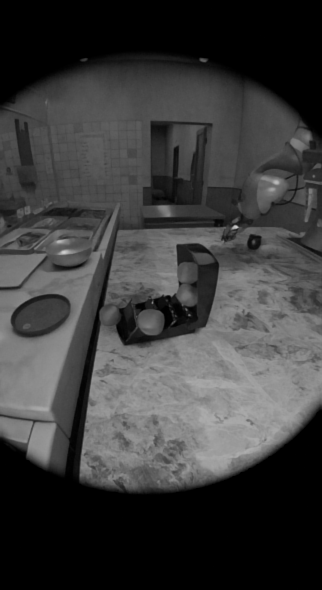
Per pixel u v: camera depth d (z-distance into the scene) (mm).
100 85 2704
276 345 467
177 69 2631
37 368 400
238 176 3433
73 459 454
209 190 3643
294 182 2134
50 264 857
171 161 7559
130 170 3391
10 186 3342
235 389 374
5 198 3435
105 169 3351
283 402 337
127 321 520
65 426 383
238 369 415
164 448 286
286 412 318
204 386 384
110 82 2693
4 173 3220
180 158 6134
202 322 501
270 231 1347
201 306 472
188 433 306
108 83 2698
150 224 2049
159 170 9221
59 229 1386
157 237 1227
